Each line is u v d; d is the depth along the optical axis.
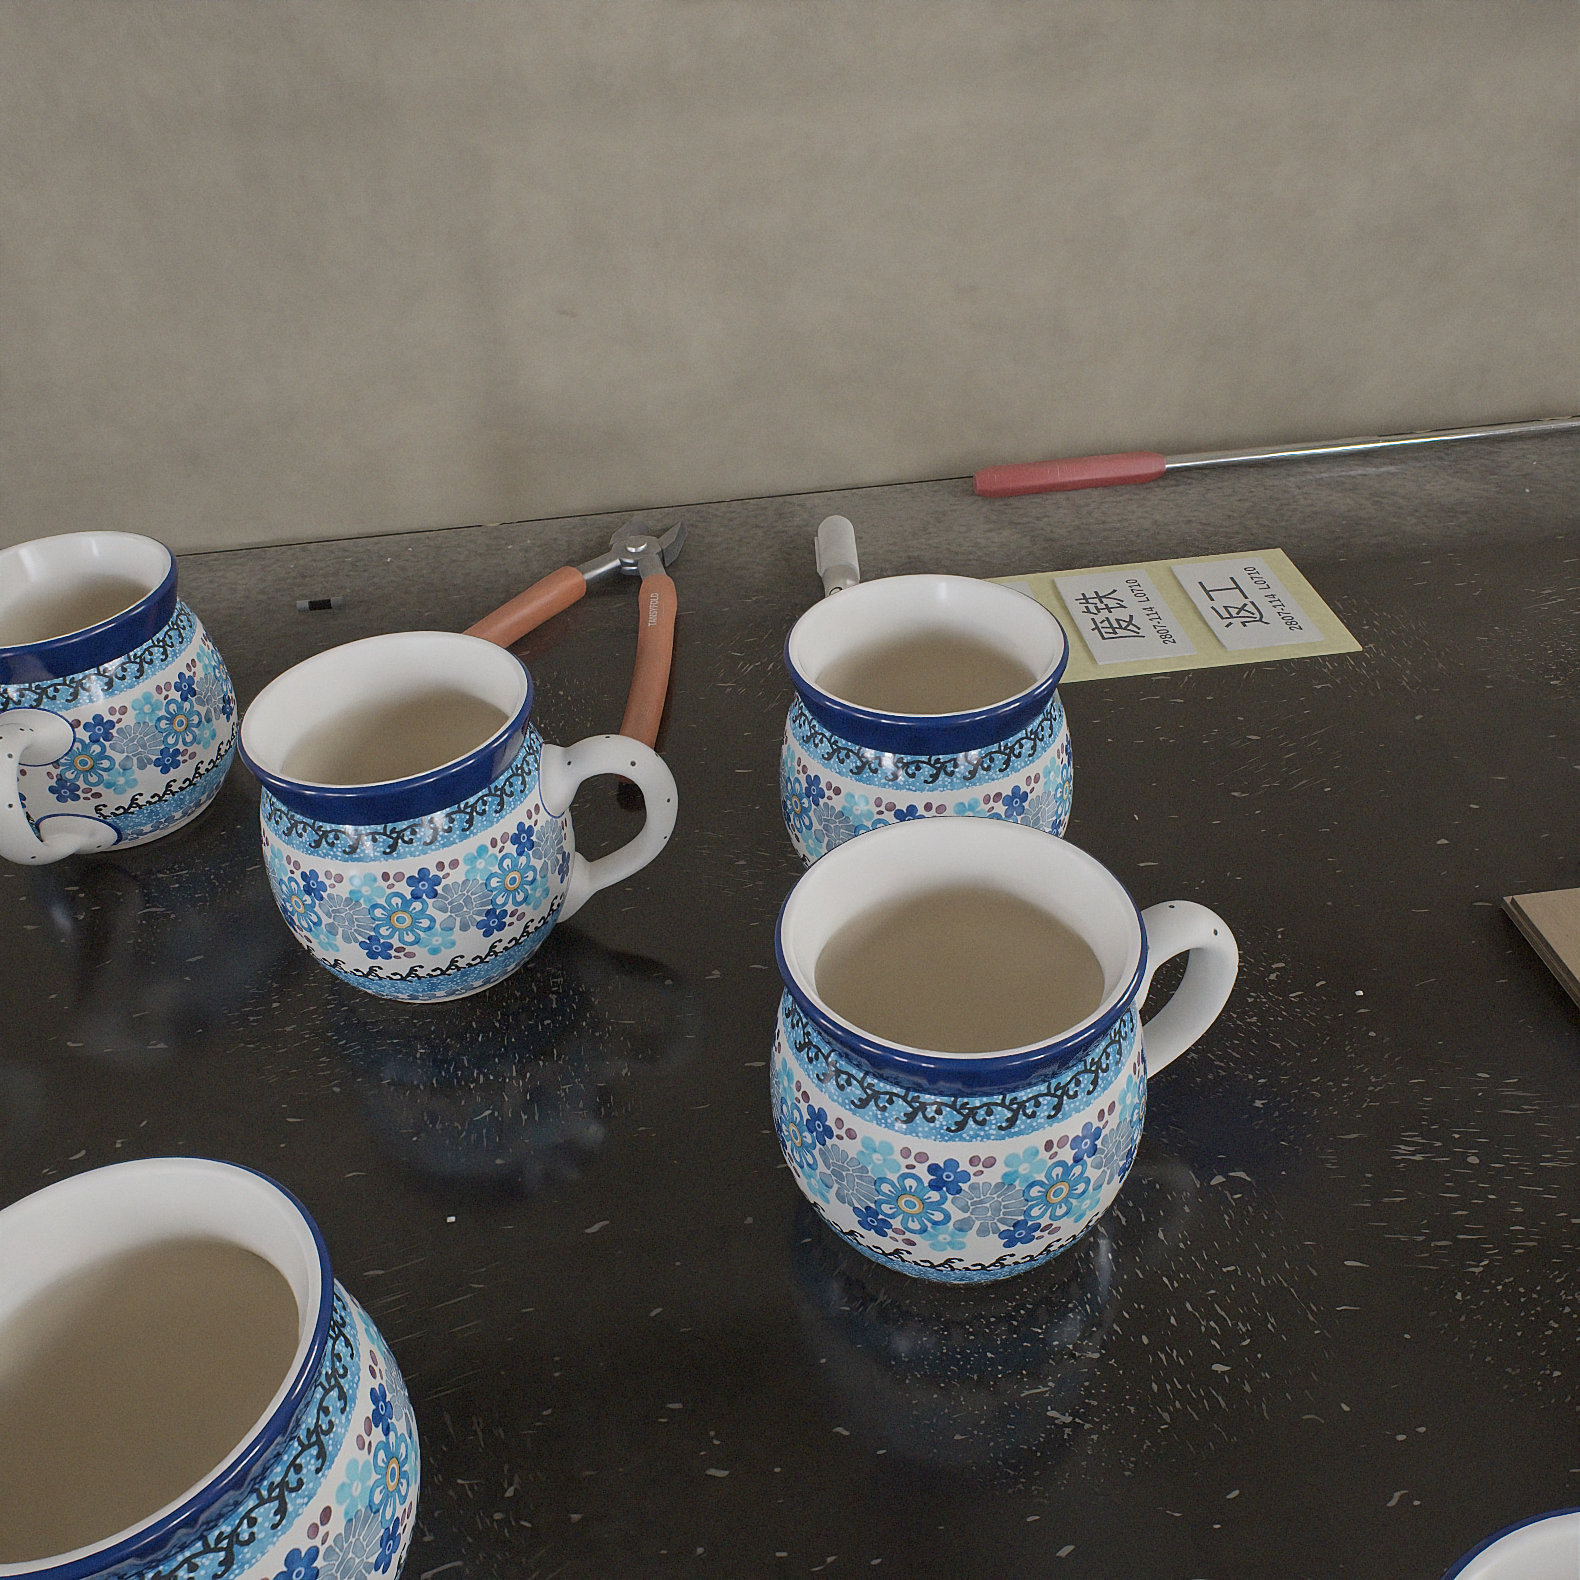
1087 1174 0.323
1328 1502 0.310
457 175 0.623
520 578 0.661
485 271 0.648
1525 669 0.558
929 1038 0.402
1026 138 0.640
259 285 0.640
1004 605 0.450
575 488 0.713
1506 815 0.489
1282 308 0.699
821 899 0.347
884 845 0.358
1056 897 0.352
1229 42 0.626
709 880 0.484
